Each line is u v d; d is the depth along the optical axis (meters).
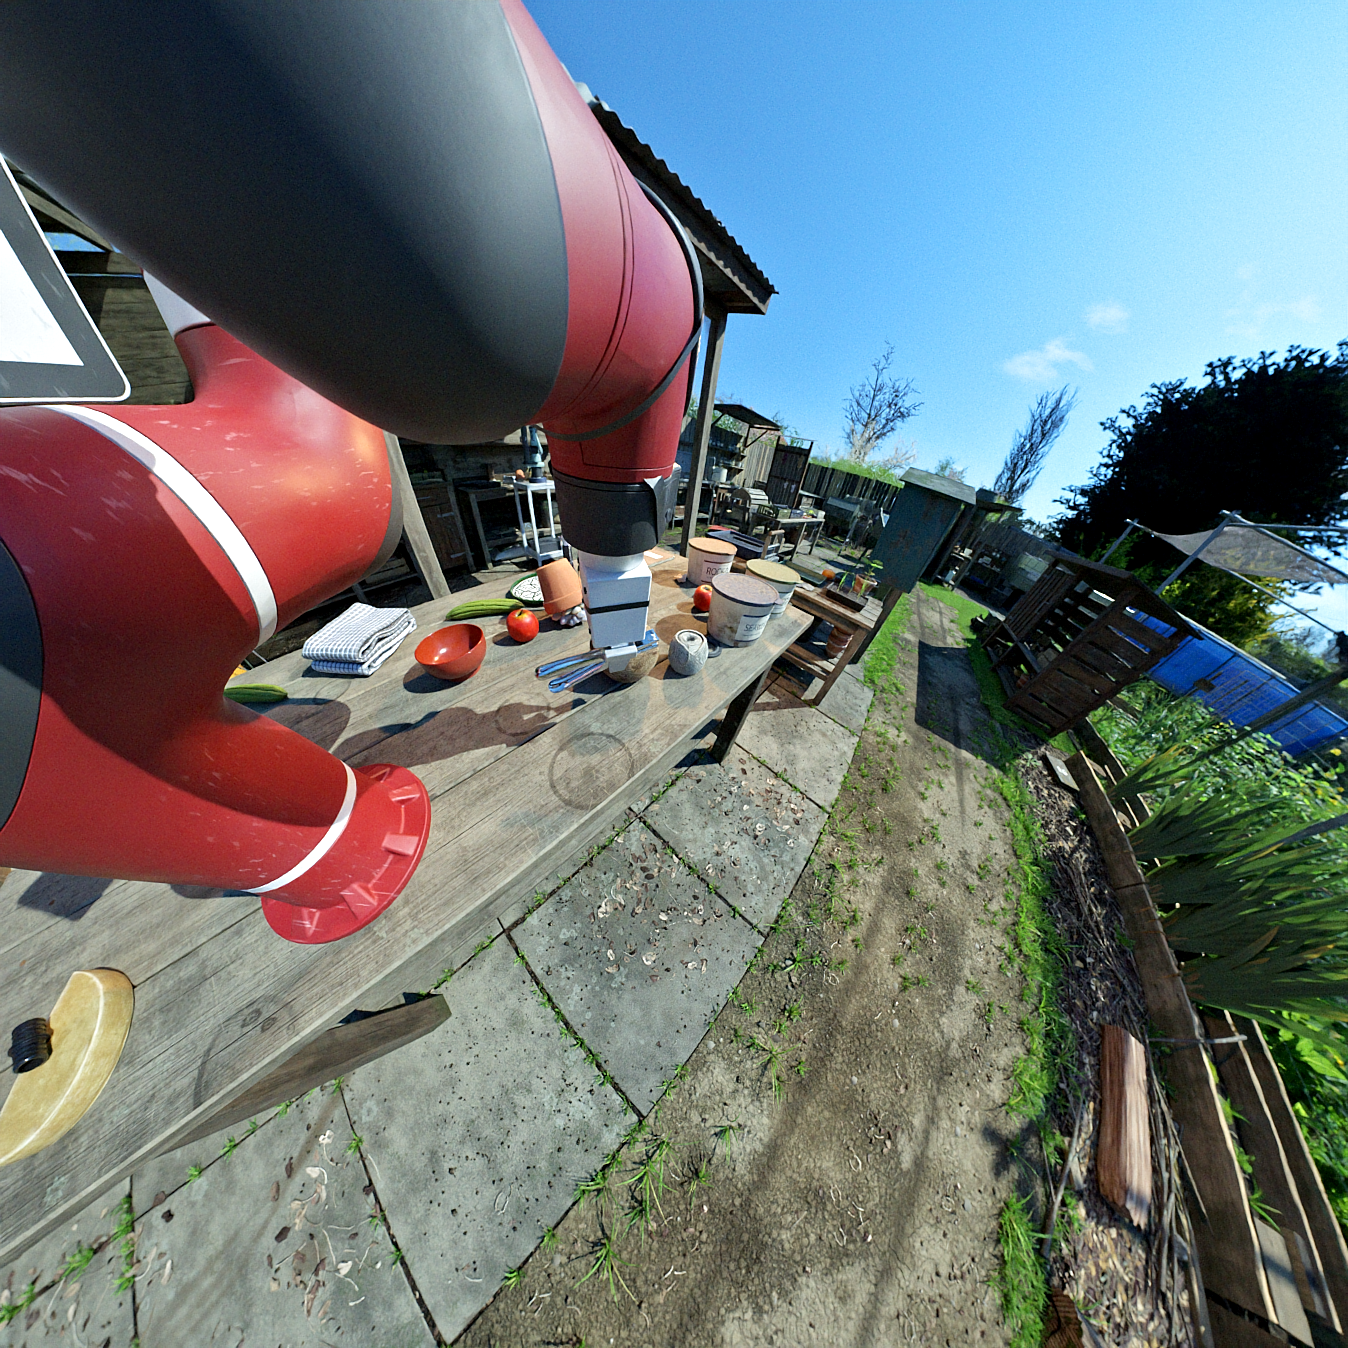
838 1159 0.298
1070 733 1.701
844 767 1.280
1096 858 0.866
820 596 1.350
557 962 0.613
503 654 0.481
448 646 0.430
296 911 0.137
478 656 0.404
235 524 0.064
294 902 0.132
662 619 0.641
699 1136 0.348
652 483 0.145
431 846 0.233
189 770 0.065
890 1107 0.368
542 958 0.613
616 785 0.330
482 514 2.628
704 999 0.588
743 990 0.612
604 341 0.051
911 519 1.340
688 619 0.656
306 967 0.123
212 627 0.063
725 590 0.533
